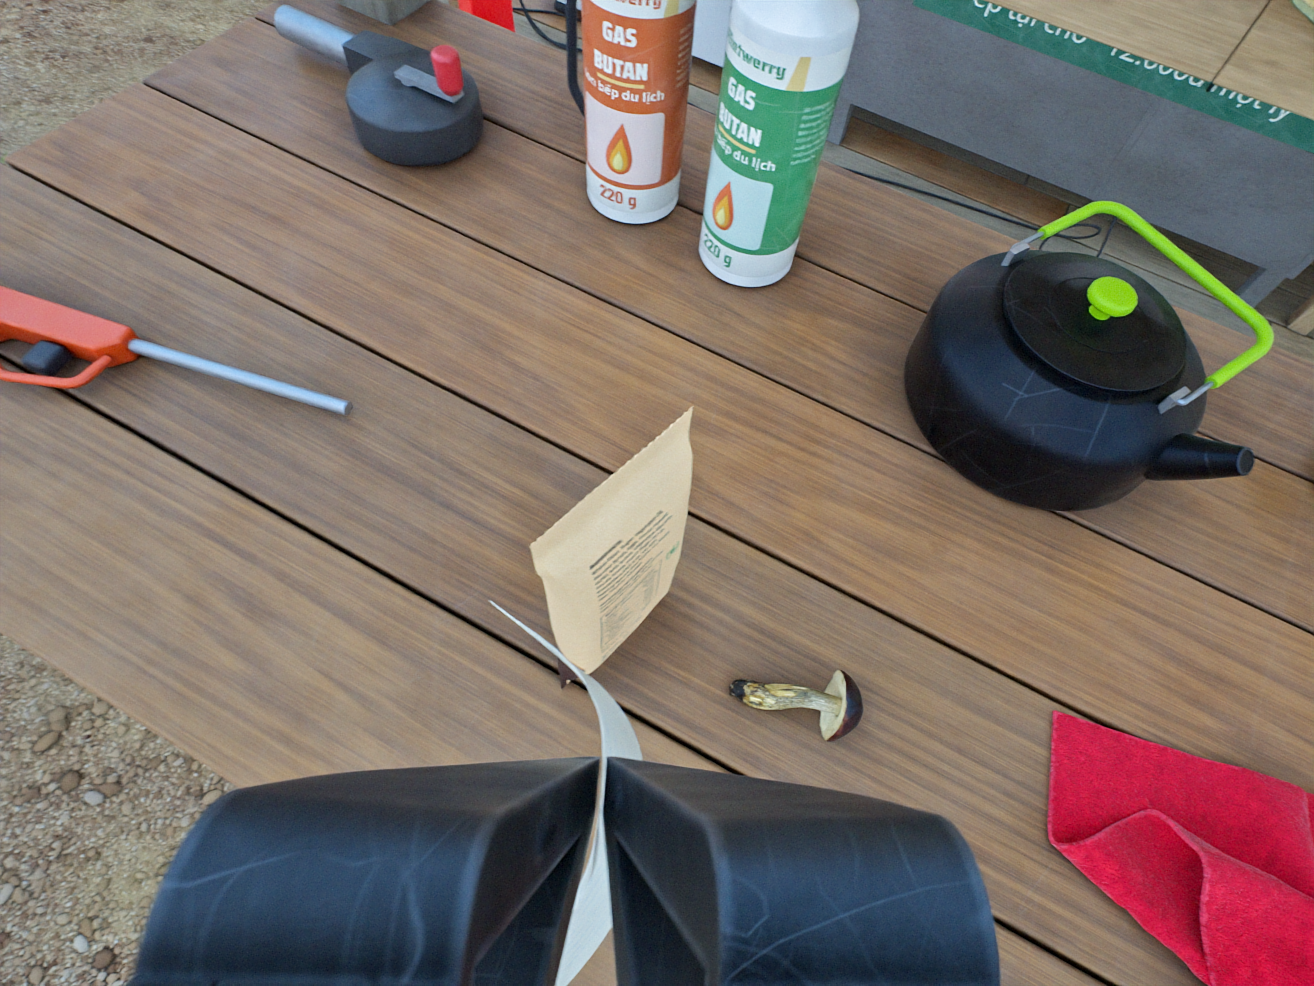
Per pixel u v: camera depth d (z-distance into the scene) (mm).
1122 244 1930
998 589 437
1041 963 342
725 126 447
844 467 470
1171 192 1709
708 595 417
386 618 392
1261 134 1543
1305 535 480
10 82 1805
